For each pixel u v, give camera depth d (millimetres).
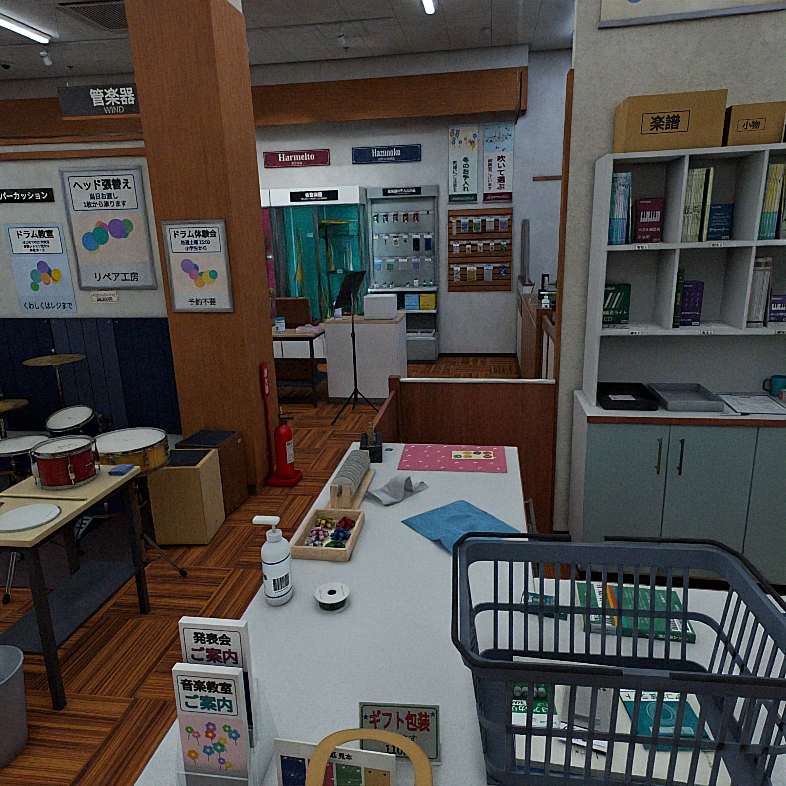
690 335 2955
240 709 861
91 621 2785
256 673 1149
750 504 2682
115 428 4286
